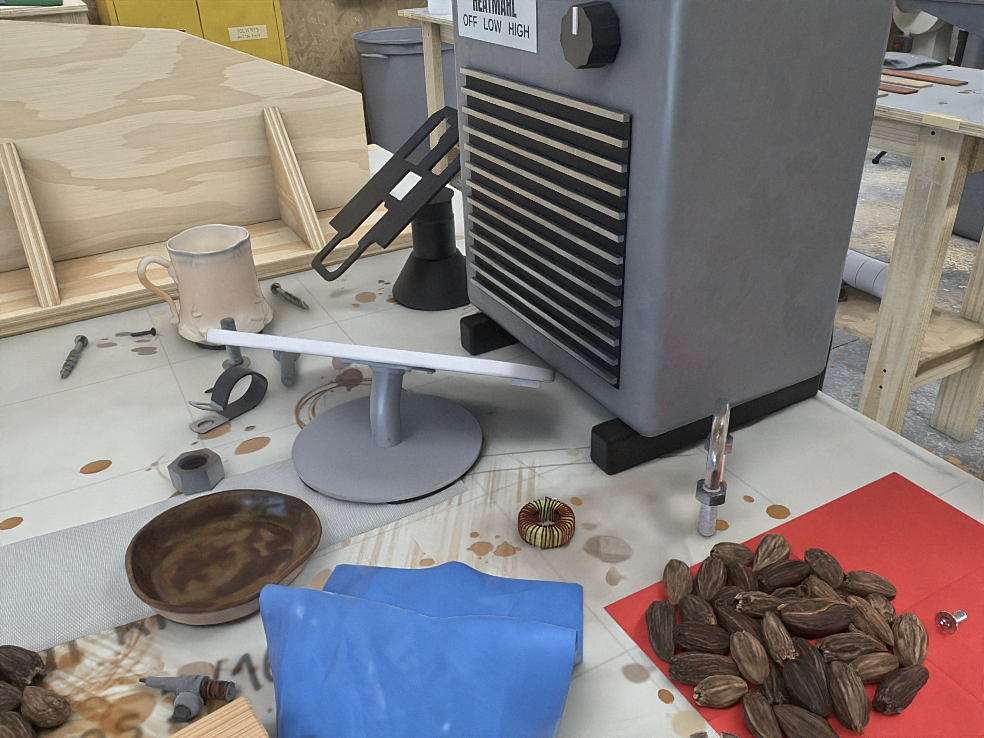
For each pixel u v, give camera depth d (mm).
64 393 672
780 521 504
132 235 909
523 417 617
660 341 492
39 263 790
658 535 496
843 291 1914
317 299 820
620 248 488
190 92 876
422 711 343
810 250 523
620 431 544
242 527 507
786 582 443
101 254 900
